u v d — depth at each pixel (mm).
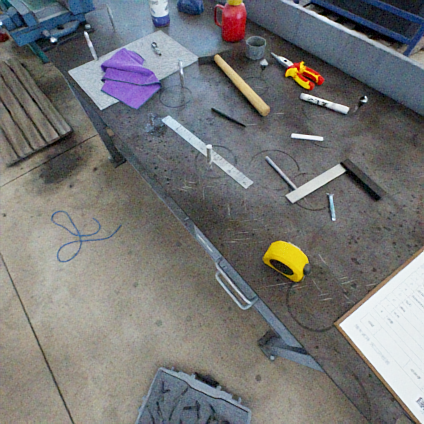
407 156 611
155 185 1373
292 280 473
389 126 659
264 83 753
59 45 873
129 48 851
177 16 950
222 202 563
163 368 1079
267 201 561
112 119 696
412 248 502
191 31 898
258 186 580
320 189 572
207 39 872
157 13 875
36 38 866
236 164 612
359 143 634
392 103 699
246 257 502
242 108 704
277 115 688
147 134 666
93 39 889
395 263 489
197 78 772
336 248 506
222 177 595
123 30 913
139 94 740
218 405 1015
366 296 459
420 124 659
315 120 675
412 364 407
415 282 467
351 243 510
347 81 748
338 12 2150
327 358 417
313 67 784
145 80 763
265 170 601
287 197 554
